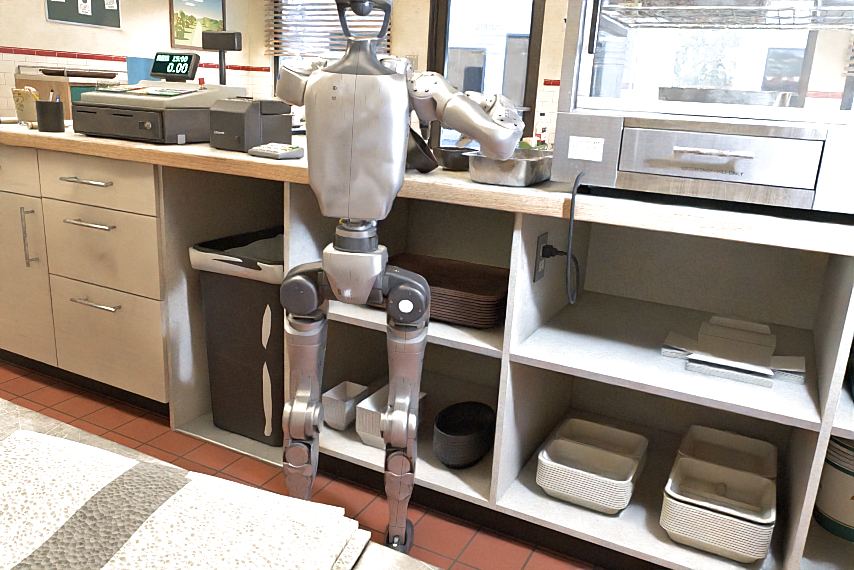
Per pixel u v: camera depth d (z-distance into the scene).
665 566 1.548
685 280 2.033
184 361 2.210
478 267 2.005
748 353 1.638
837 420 1.353
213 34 2.281
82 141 2.069
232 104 1.969
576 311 1.954
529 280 1.653
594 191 1.555
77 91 4.358
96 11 4.934
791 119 1.279
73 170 2.146
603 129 1.415
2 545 0.281
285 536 0.290
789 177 1.277
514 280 1.567
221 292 2.073
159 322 2.115
